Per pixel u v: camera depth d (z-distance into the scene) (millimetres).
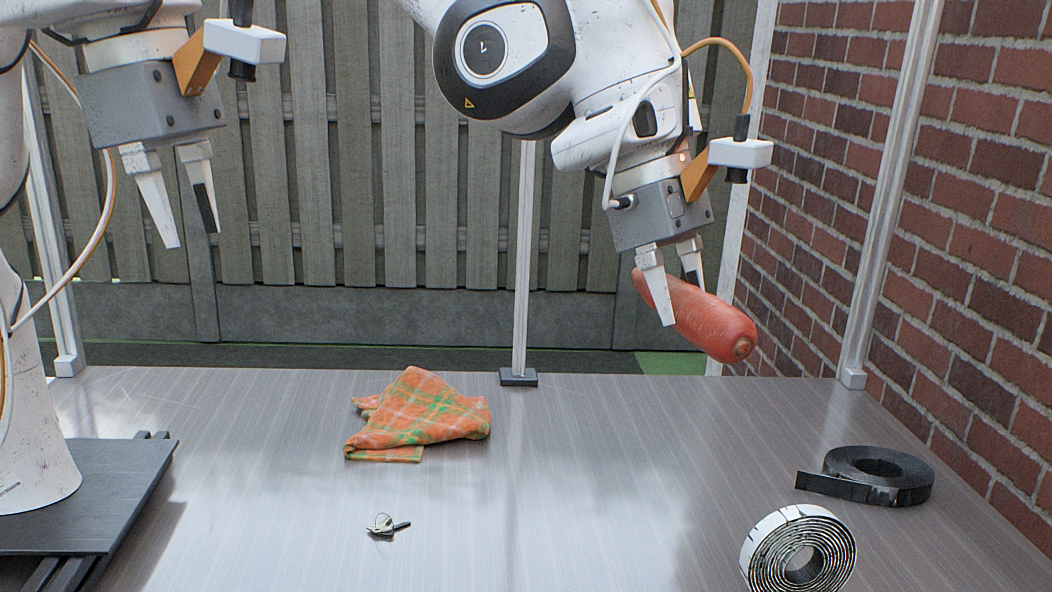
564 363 4347
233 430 1380
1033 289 1393
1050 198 1355
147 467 1150
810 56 2283
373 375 1601
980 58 1540
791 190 2404
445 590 1017
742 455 1353
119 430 1368
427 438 1335
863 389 1608
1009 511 1448
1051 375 1349
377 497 1205
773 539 958
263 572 1039
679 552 1103
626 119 664
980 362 1532
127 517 1038
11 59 873
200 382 1549
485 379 1600
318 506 1179
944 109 1652
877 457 1294
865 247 1541
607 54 700
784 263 2450
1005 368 1462
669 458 1336
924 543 1140
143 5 555
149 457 1175
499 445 1359
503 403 1505
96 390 1505
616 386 1588
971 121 1565
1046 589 1055
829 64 2165
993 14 1503
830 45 2161
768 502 1224
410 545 1100
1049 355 1354
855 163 2019
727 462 1330
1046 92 1366
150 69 570
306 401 1488
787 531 954
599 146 681
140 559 1056
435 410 1383
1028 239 1406
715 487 1258
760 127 2654
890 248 1853
